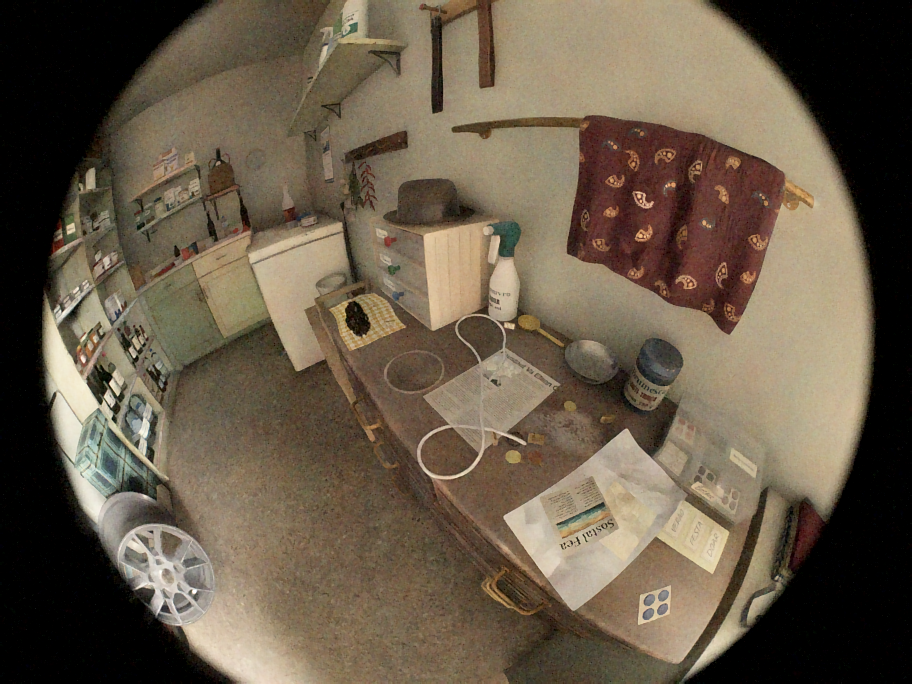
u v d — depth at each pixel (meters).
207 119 0.946
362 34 0.365
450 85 0.445
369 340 0.508
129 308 0.780
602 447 0.304
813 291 0.097
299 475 0.979
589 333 0.481
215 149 1.187
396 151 0.734
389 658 0.352
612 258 0.307
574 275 0.460
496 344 0.492
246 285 1.725
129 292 0.822
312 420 1.251
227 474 0.884
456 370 0.440
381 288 0.684
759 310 0.193
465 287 0.531
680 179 0.188
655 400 0.311
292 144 1.684
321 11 0.589
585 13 0.149
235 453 1.000
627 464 0.275
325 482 0.971
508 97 0.370
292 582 0.548
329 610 0.488
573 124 0.257
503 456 0.310
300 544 0.704
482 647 0.413
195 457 0.897
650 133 0.183
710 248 0.189
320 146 1.387
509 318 0.547
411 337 0.515
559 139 0.351
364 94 0.725
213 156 1.210
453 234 0.450
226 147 1.257
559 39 0.221
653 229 0.242
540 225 0.472
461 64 0.388
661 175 0.201
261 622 0.322
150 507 0.322
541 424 0.346
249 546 0.617
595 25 0.159
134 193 0.705
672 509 0.202
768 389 0.193
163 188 0.963
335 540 0.754
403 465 0.554
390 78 0.575
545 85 0.304
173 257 1.324
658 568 0.148
